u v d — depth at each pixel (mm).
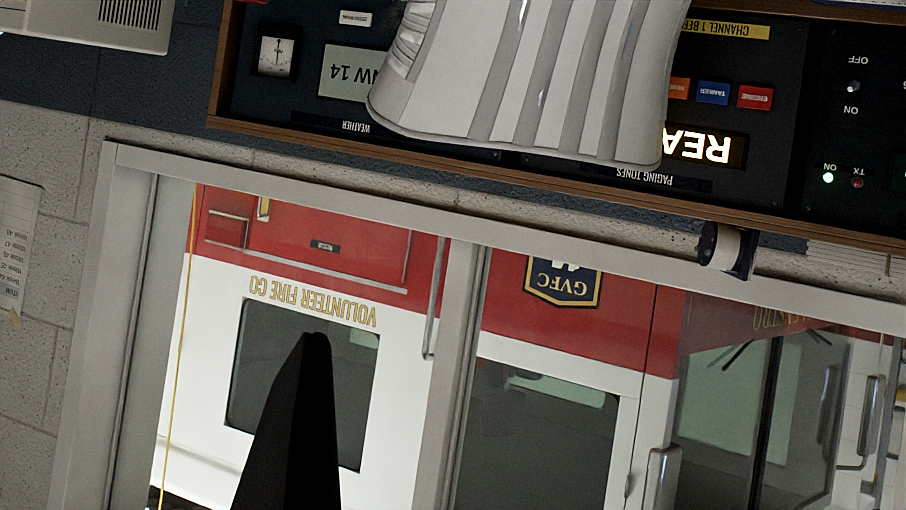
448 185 2386
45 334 2931
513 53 1705
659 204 1907
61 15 2262
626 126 1760
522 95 1719
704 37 1902
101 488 2924
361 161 2495
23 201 3006
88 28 2315
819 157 1794
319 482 139
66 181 2939
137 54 2852
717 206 1858
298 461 140
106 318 2876
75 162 2929
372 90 1830
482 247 2451
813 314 1989
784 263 2033
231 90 2427
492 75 1717
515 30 1698
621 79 1730
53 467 2862
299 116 2301
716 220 1857
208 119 2407
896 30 1753
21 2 2211
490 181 2336
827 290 1981
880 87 1758
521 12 1690
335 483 140
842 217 1770
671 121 1918
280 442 146
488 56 1716
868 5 1636
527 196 2292
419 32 1762
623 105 1748
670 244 2138
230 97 2427
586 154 1749
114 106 2877
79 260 2893
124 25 2382
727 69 1878
